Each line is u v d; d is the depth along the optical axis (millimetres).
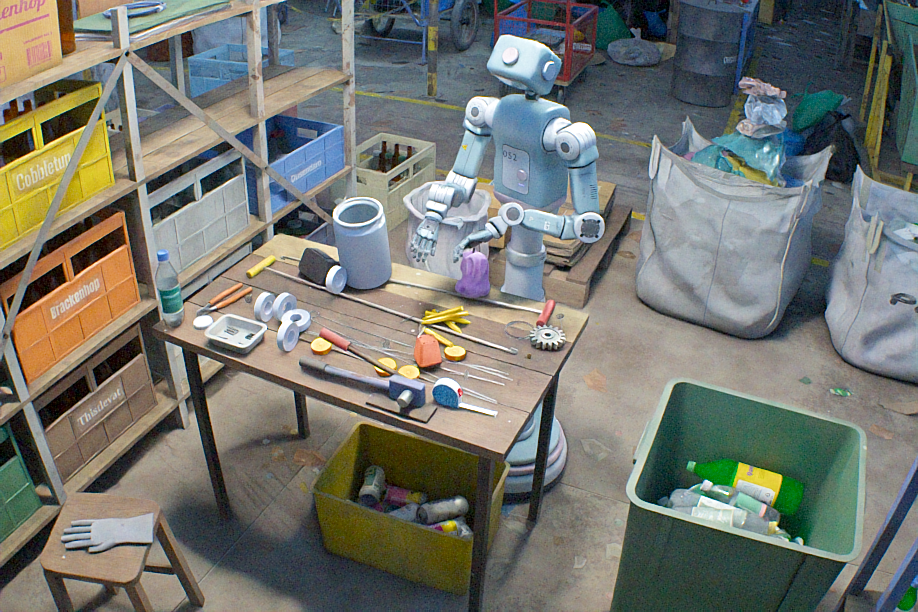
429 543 2078
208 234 2680
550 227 1997
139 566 1653
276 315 1968
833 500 1825
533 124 1950
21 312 1957
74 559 1642
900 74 5422
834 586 2150
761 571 1557
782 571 1531
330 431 2773
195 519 2366
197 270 2606
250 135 3284
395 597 2159
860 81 7805
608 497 2530
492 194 3717
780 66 7913
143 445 2643
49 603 1995
